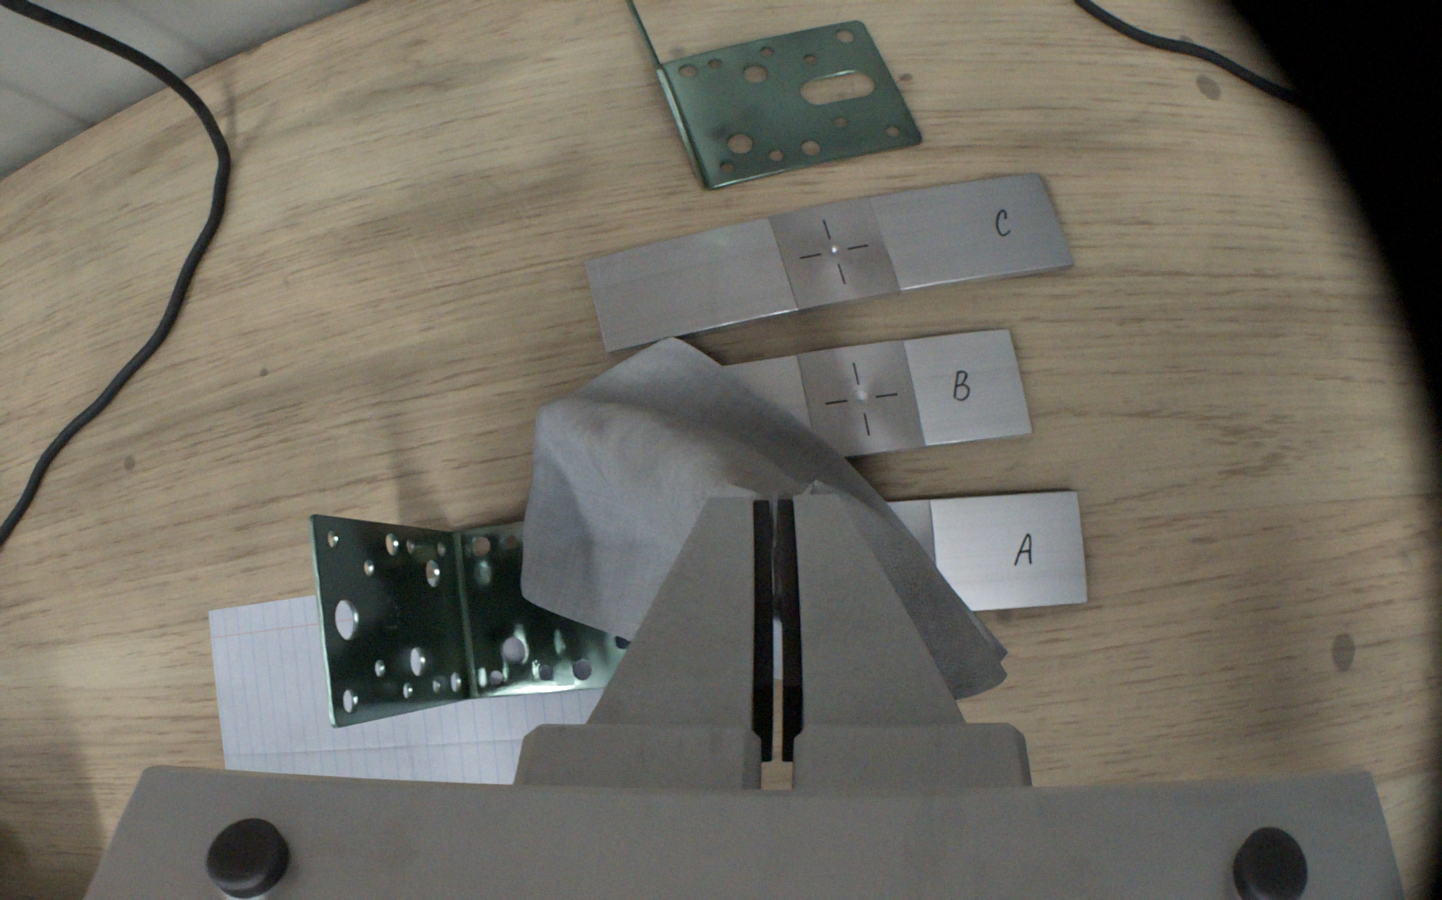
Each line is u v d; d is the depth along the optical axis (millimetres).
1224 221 213
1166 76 213
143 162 402
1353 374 193
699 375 296
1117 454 244
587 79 312
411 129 343
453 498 343
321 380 363
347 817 64
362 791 66
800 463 281
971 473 267
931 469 273
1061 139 239
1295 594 214
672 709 86
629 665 91
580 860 57
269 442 374
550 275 323
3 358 443
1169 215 224
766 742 94
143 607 405
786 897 51
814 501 102
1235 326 217
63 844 435
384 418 353
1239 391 219
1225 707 229
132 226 404
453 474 342
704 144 293
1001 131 249
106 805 420
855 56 266
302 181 364
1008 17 239
